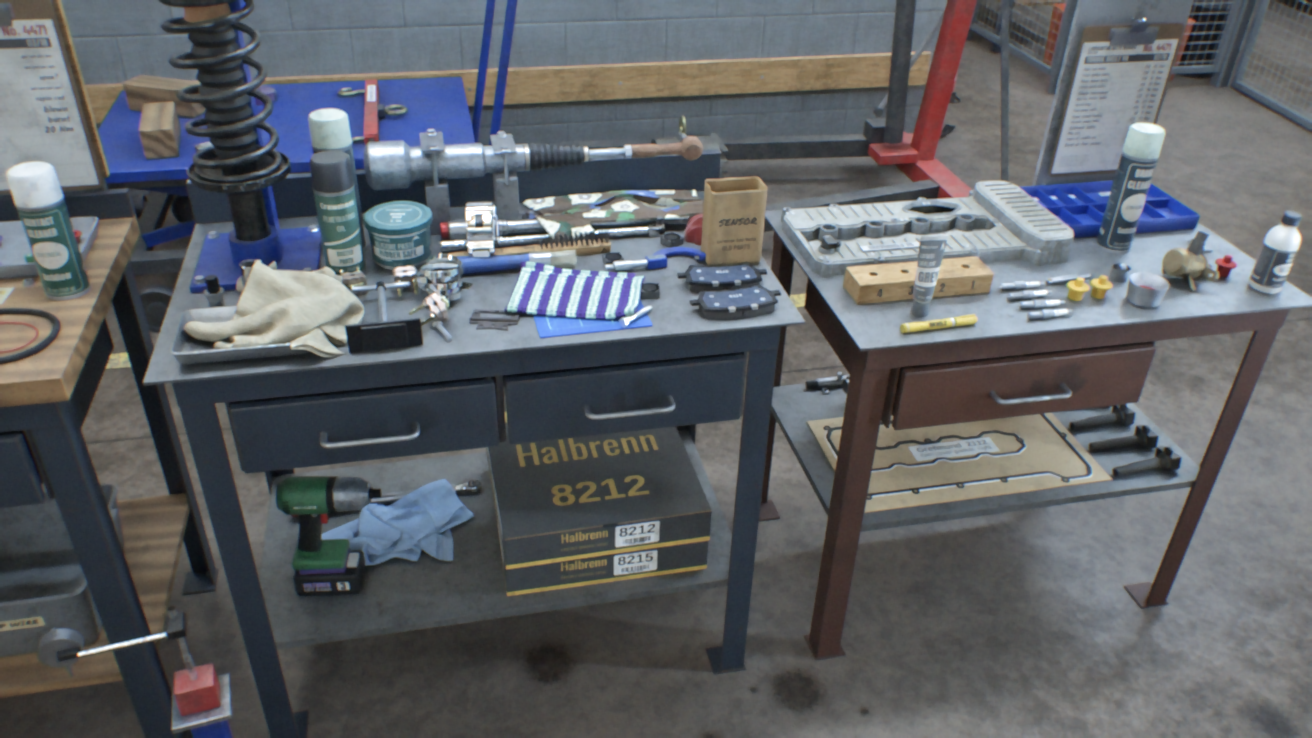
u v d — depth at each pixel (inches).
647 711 81.76
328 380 62.25
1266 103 208.85
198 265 69.09
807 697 83.32
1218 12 211.00
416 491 86.01
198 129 62.55
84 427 110.39
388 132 128.37
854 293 73.10
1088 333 73.22
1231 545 99.79
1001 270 77.84
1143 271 78.34
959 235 80.24
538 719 80.84
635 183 81.12
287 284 63.92
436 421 64.96
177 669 83.94
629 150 75.75
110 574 66.69
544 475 80.15
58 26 65.28
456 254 71.09
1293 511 104.27
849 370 80.00
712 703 82.57
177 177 117.87
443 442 65.95
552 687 83.46
